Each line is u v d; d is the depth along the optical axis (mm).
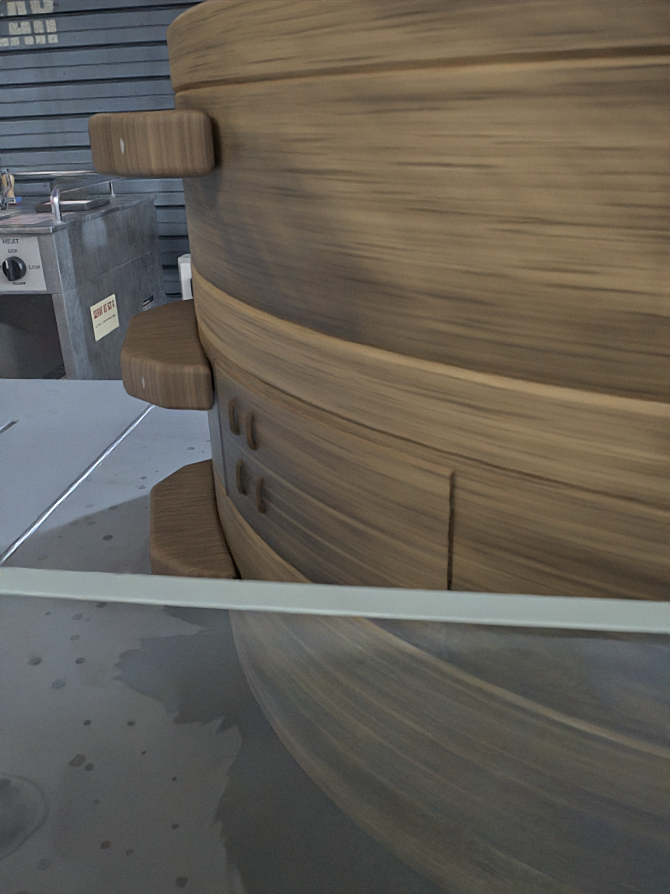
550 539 148
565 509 144
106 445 500
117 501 428
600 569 144
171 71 230
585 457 138
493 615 101
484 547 158
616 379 130
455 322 145
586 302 128
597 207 122
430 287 146
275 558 225
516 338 138
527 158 126
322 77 151
